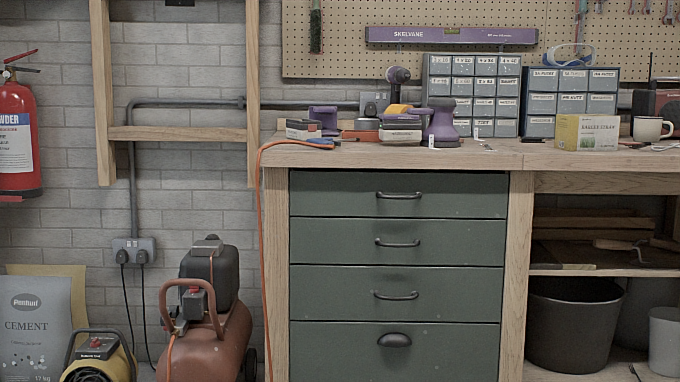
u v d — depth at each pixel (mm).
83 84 2429
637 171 1862
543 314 2114
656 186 1910
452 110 1993
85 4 2380
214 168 2485
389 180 1897
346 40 2379
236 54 2411
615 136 1946
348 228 1922
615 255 2206
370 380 2005
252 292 2571
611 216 2469
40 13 2385
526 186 1899
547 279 2374
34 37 2399
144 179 2492
